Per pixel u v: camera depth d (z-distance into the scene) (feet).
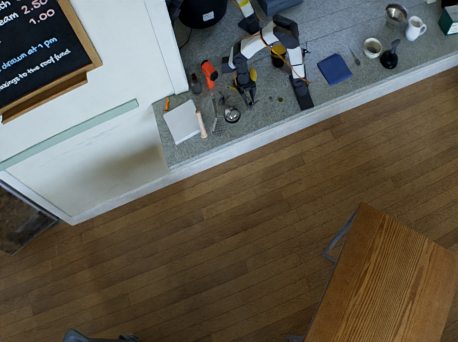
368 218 4.480
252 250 7.726
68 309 7.653
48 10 3.662
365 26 5.986
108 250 8.076
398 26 5.924
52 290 7.852
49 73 4.417
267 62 5.894
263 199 8.122
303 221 7.831
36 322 7.602
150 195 8.466
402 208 7.660
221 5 5.957
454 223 7.371
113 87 5.199
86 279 7.873
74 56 4.370
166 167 7.864
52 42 4.044
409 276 4.145
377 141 8.326
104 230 8.267
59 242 8.277
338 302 4.151
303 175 8.225
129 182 7.794
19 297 7.862
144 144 6.788
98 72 4.830
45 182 6.520
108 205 8.208
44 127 5.283
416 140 8.218
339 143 8.417
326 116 8.576
